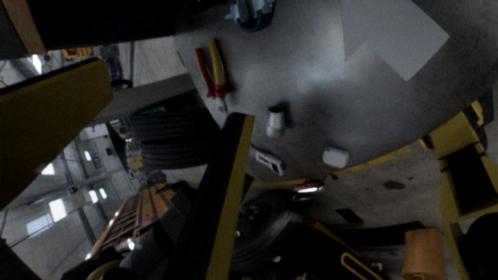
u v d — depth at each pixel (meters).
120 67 9.246
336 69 0.206
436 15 0.143
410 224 0.556
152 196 2.612
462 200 0.111
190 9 0.397
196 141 1.162
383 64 0.174
